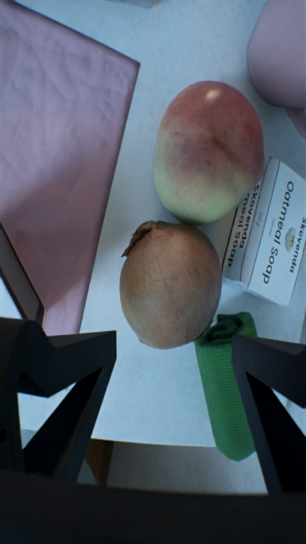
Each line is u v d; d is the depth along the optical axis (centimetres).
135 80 24.3
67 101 22.9
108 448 99.9
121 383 25.9
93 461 103.4
